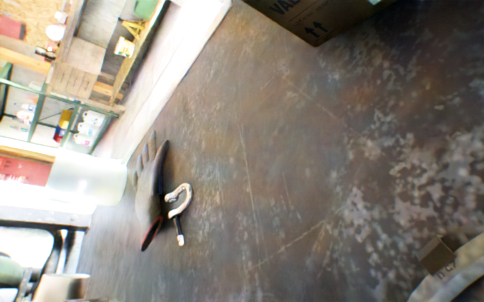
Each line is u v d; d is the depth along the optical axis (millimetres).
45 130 4938
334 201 195
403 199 159
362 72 206
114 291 509
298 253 207
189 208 364
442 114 155
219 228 298
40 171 5080
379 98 189
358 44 216
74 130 4981
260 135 285
